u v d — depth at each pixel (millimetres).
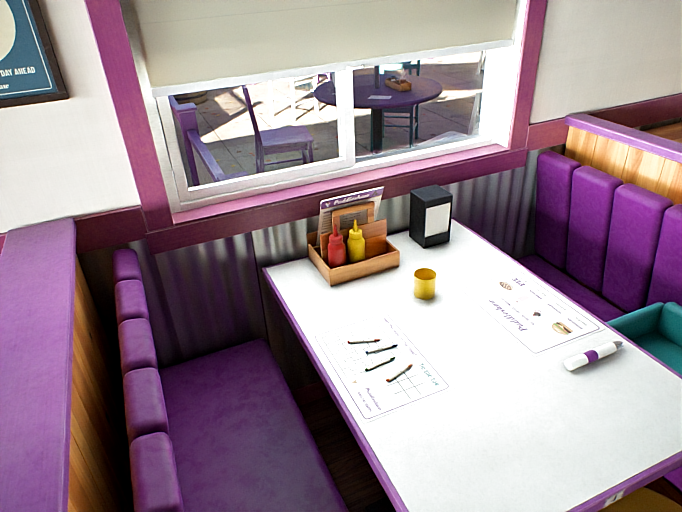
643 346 1618
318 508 1310
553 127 2036
